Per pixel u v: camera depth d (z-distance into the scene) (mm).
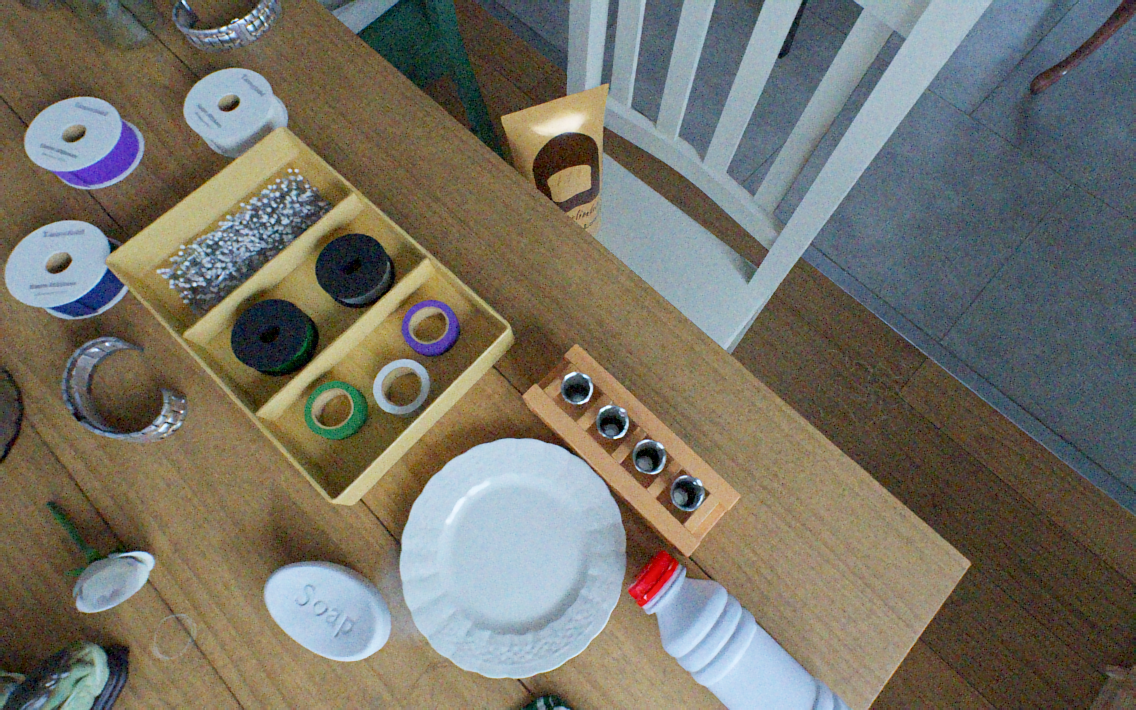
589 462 417
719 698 369
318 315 488
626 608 419
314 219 510
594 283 500
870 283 1325
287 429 457
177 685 404
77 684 365
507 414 464
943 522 1159
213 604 420
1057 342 1279
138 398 469
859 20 495
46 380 474
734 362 478
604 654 409
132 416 464
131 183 533
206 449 456
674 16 1579
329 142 547
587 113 627
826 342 1280
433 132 550
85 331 487
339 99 563
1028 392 1243
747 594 422
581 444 418
